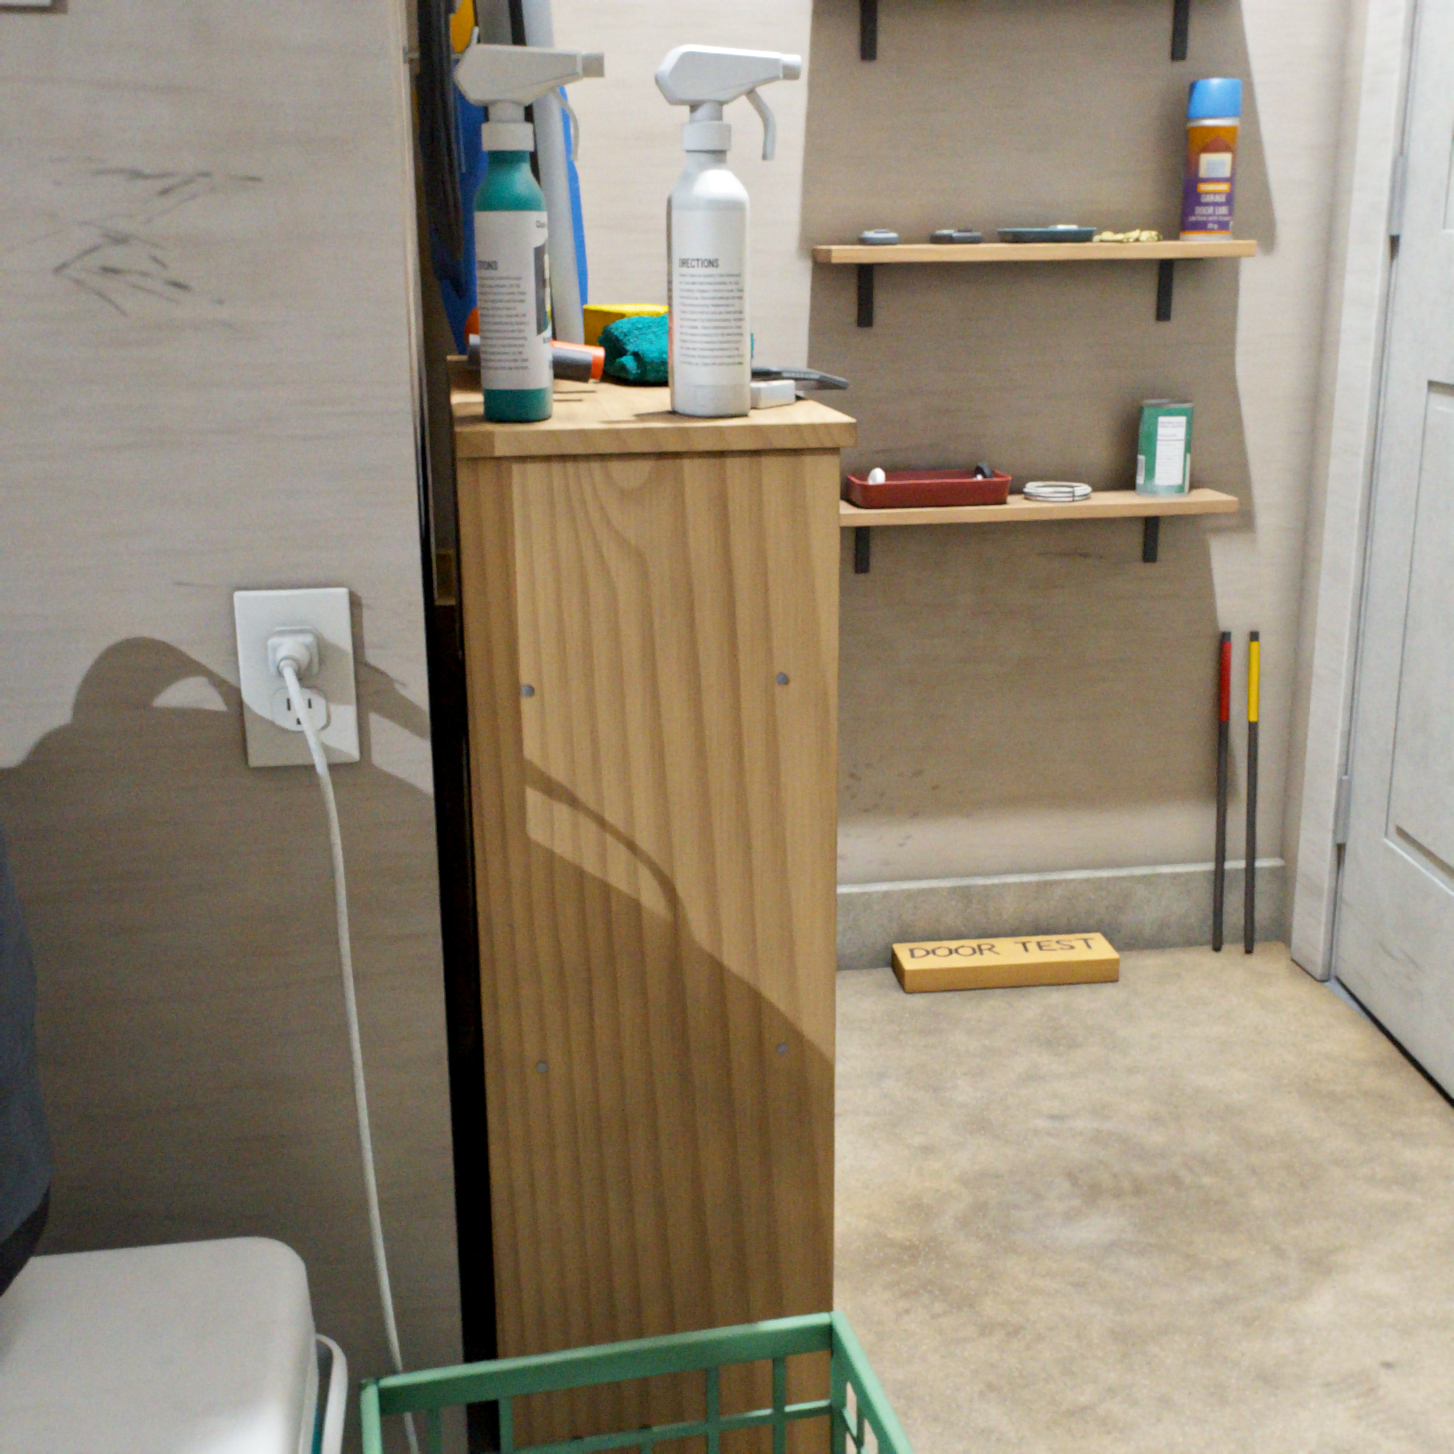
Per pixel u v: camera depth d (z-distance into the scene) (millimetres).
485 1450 1363
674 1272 1341
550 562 1189
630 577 1200
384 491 1127
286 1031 1209
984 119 2282
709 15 2200
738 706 1235
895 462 2379
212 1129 1219
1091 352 2381
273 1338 984
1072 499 2331
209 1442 900
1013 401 2382
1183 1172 1990
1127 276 2362
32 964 960
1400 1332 1703
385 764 1172
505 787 1225
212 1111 1216
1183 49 2294
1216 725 2548
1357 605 2346
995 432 2389
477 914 1246
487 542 1180
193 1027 1198
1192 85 2247
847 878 2523
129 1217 1226
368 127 1071
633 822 1245
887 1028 2352
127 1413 923
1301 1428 1569
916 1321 1723
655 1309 1347
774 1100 1317
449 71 1306
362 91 1065
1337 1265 1812
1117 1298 1758
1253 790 2543
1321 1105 2139
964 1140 2062
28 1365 964
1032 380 2379
